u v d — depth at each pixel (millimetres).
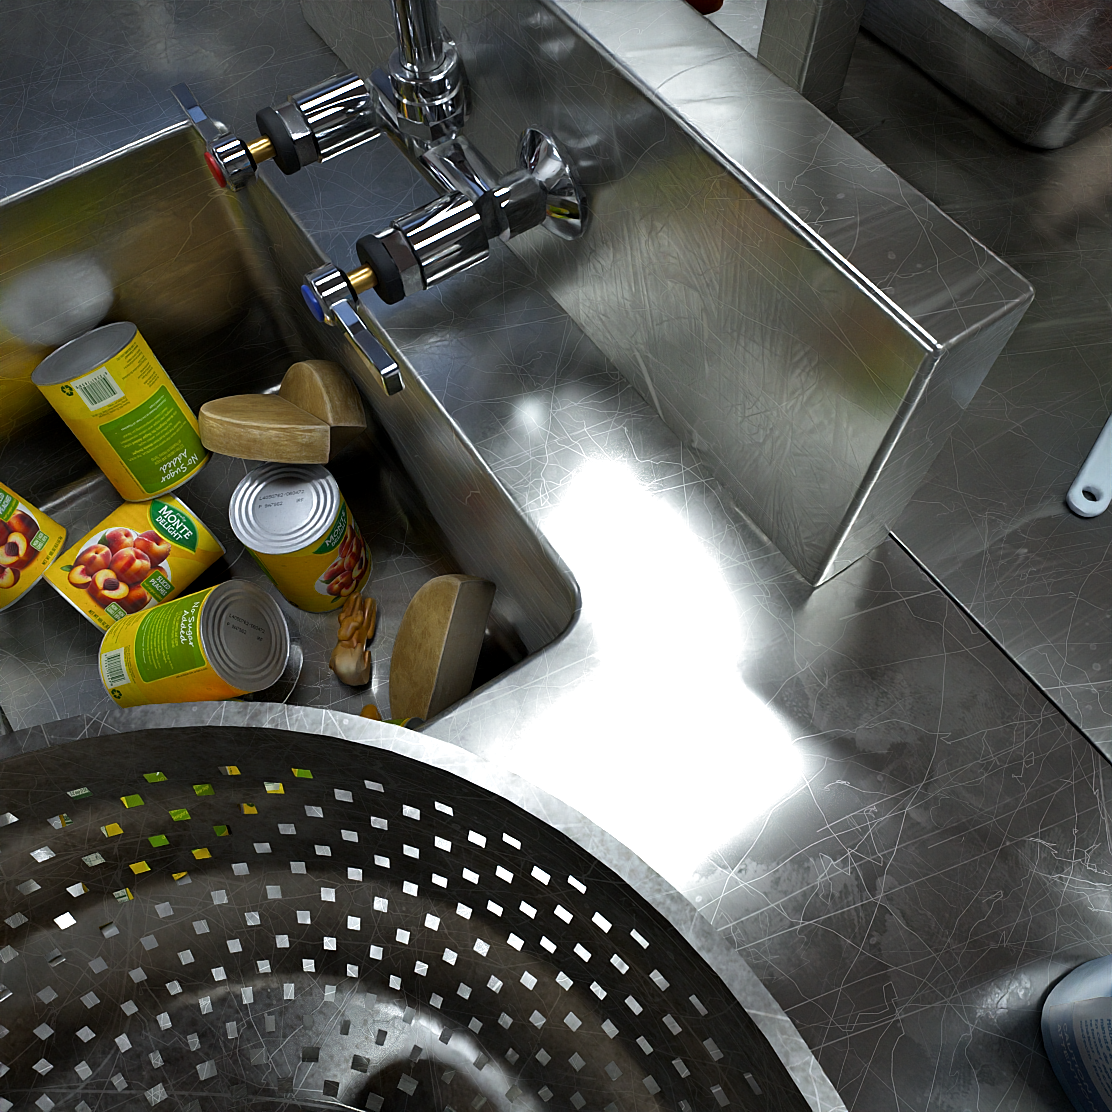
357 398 656
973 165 555
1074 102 516
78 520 751
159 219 629
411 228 404
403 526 738
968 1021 351
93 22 639
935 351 283
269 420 629
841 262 299
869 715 405
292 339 775
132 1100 320
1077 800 386
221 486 763
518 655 673
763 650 420
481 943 367
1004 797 388
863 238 303
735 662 417
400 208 551
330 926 319
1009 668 413
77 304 641
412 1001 323
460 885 296
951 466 462
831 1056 346
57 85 610
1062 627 422
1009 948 362
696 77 340
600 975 278
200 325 715
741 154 322
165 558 668
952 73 567
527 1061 308
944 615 425
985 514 449
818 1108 210
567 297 496
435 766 248
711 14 626
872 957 361
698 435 448
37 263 603
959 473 460
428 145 431
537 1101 308
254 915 374
